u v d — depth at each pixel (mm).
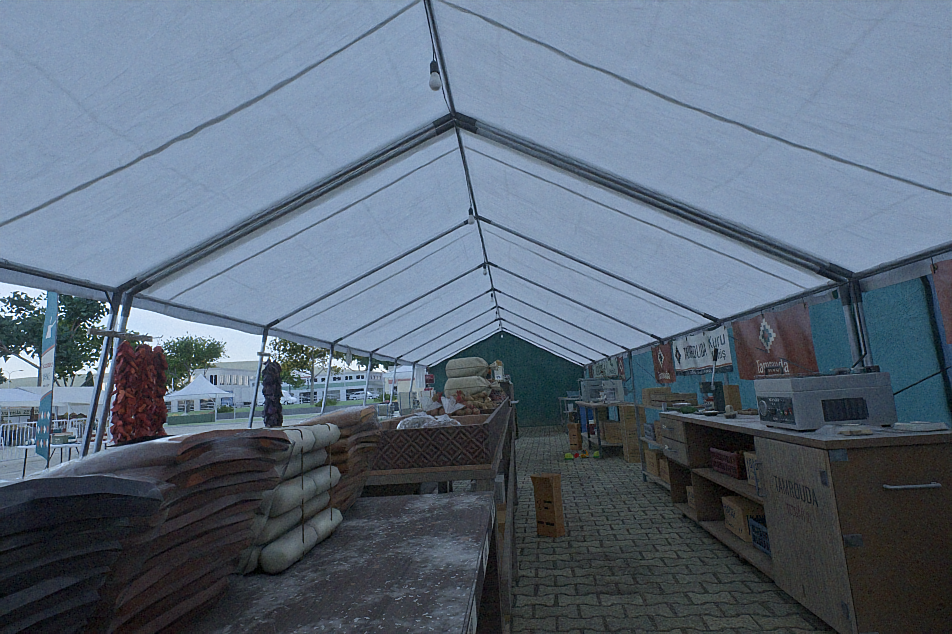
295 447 687
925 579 1975
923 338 2608
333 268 4754
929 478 2026
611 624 2445
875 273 2791
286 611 527
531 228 5004
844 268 3032
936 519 2003
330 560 685
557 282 6423
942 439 2035
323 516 791
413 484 2088
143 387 3416
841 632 2044
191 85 2154
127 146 2309
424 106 3194
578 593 2833
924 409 2651
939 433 2045
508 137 3324
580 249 4906
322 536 756
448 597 535
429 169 4005
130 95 2073
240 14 1993
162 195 2702
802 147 2141
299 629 483
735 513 3327
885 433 2150
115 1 1759
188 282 3819
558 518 3932
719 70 1950
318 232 4053
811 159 2191
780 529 2471
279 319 5395
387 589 568
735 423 3008
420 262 5942
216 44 2048
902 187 2131
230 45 2081
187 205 2914
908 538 2000
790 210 2694
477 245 6478
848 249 2823
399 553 695
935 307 2548
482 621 1031
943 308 2394
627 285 5442
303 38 2218
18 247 2603
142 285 3469
